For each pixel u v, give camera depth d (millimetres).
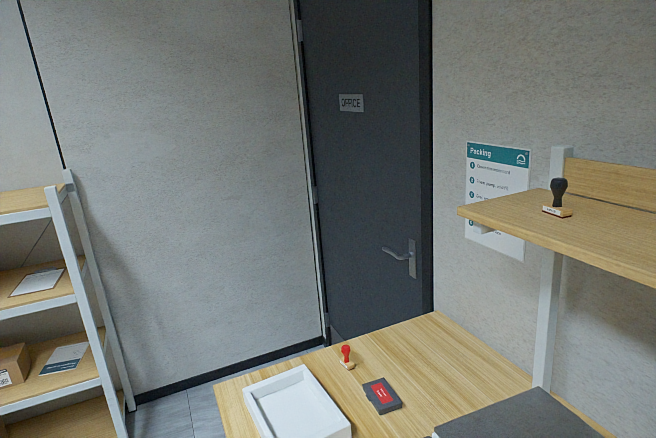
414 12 1272
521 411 918
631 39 739
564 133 893
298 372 1121
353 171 1874
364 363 1201
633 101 756
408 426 974
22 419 2156
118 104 1975
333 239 2264
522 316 1106
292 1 2134
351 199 1952
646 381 834
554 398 946
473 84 1105
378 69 1519
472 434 870
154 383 2393
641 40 725
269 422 1003
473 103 1118
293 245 2527
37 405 2168
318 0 1861
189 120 2117
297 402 1059
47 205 1563
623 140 785
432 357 1202
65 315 2113
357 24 1593
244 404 1084
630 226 655
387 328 1357
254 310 2531
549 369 998
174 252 2253
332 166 2081
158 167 2114
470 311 1302
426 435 946
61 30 1819
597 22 786
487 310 1229
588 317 926
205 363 2489
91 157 1985
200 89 2101
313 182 2341
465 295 1309
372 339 1307
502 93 1023
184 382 2453
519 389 1057
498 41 1004
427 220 1401
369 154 1707
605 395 925
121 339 2256
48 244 2004
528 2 910
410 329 1342
